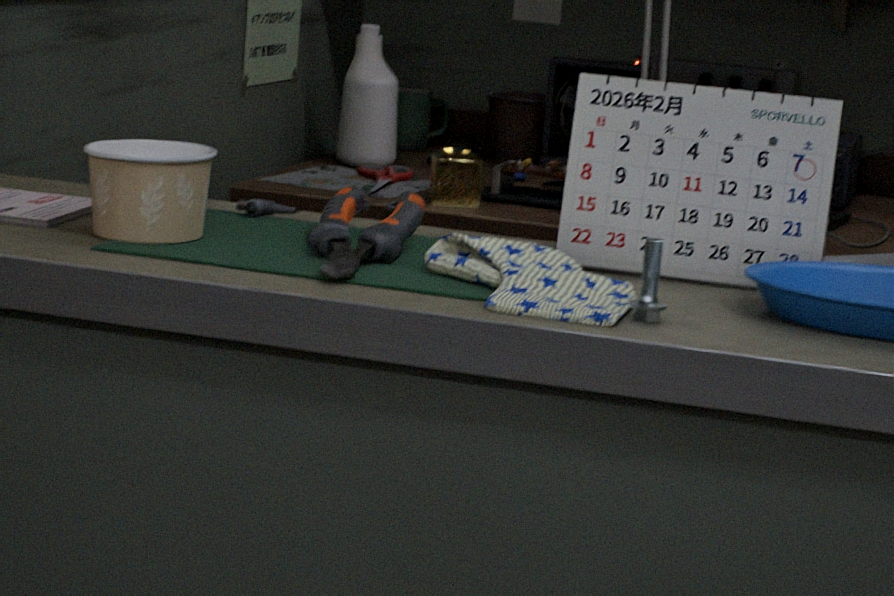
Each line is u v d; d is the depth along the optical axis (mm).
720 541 1274
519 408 1295
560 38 3254
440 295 1340
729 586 1277
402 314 1289
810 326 1329
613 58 3237
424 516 1324
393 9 3320
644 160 1460
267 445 1345
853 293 1417
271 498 1351
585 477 1291
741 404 1241
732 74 3158
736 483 1265
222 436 1353
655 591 1291
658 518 1282
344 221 1441
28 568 1409
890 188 3138
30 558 1407
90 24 2399
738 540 1271
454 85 3314
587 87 1471
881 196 3127
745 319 1340
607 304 1329
